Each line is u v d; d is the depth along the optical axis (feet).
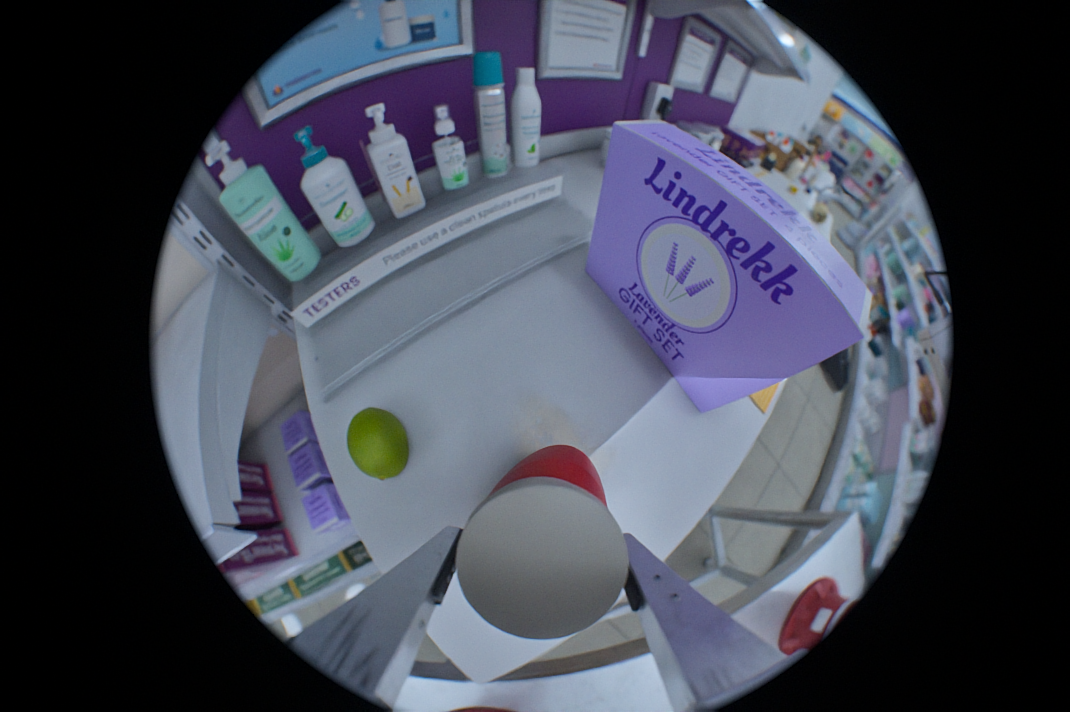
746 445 0.805
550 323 0.999
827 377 4.301
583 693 0.559
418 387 0.847
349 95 0.645
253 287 0.781
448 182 1.016
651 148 0.504
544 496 0.218
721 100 2.120
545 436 0.805
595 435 0.814
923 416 1.661
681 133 0.550
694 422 0.846
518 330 0.976
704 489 0.733
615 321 1.022
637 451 0.794
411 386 0.847
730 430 0.833
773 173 2.422
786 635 0.567
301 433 1.113
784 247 0.364
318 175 0.590
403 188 0.870
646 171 0.562
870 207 9.375
